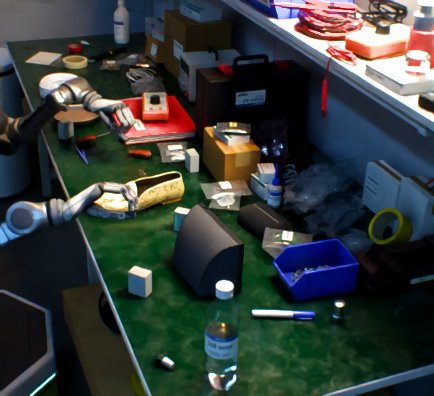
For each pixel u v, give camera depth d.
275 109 2.212
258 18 1.862
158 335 1.452
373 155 2.031
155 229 1.811
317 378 1.358
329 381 1.352
